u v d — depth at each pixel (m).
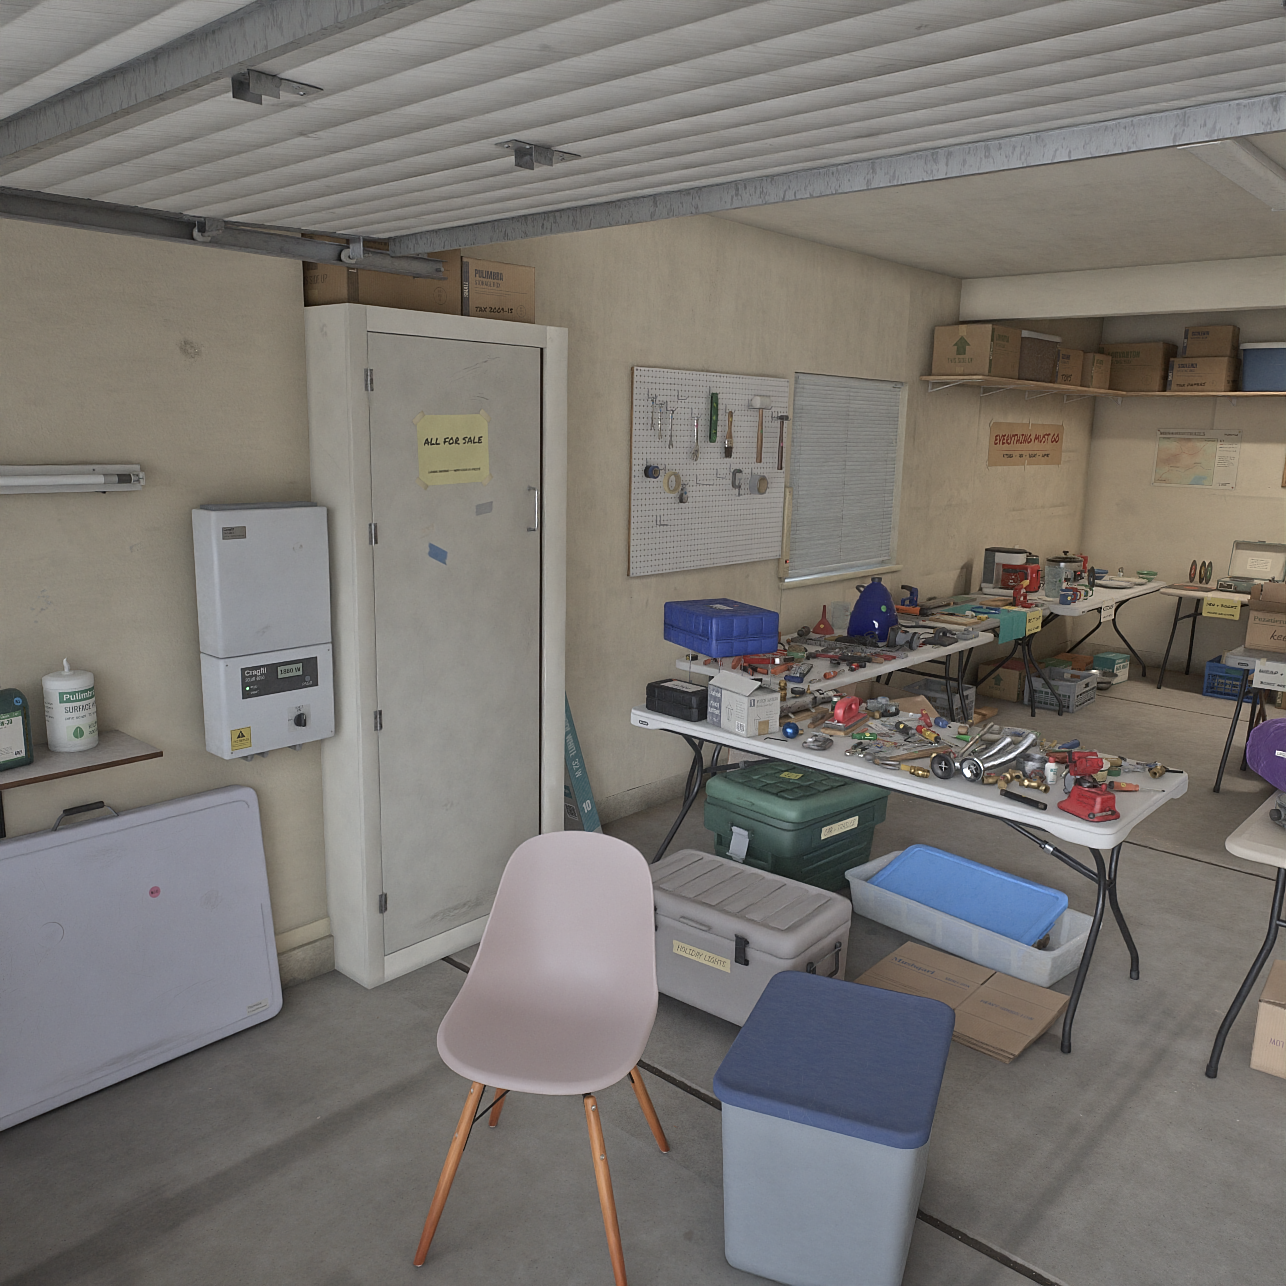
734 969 3.226
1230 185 4.102
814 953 3.209
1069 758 3.182
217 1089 2.965
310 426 3.292
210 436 3.075
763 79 1.520
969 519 7.359
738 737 3.828
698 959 3.307
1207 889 4.437
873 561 6.681
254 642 3.097
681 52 1.413
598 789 4.944
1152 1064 3.188
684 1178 2.657
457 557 3.508
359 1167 2.669
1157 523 8.545
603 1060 2.319
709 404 5.084
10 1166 2.644
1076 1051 3.246
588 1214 2.529
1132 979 3.683
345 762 3.415
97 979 2.920
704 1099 2.983
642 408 4.747
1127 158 3.741
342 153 1.997
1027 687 7.378
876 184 2.048
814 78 1.511
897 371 6.361
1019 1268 2.405
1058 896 3.902
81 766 2.677
